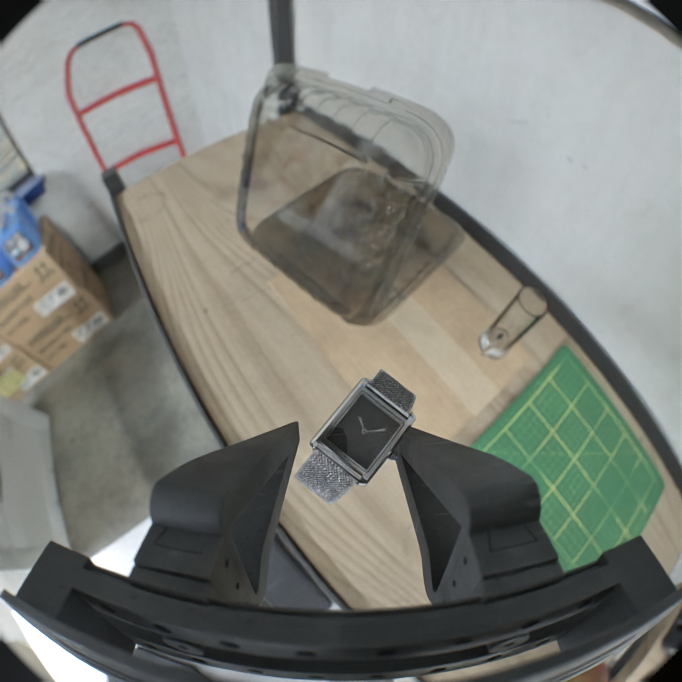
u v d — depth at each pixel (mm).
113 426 1233
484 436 346
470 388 369
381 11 316
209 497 65
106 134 1055
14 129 675
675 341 262
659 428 316
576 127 246
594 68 180
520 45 226
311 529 304
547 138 285
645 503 295
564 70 209
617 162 230
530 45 217
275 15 415
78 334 1333
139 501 1104
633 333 319
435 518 98
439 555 87
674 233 211
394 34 336
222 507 64
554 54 204
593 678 143
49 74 625
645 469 317
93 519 1038
